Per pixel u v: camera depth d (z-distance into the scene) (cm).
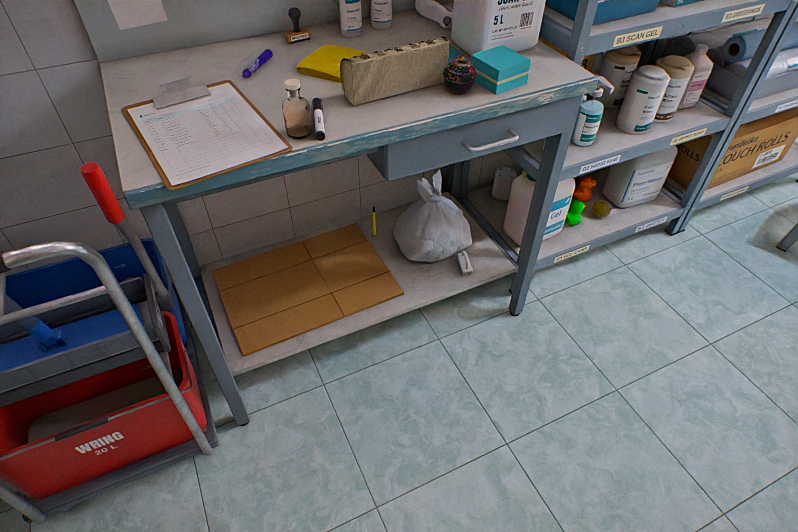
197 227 161.8
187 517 132.4
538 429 150.1
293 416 152.1
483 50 120.0
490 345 170.3
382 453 144.6
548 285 189.0
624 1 126.1
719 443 147.7
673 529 131.6
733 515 134.1
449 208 163.3
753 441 148.2
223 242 170.0
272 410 153.3
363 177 177.8
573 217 188.3
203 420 132.0
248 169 92.8
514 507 134.9
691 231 210.3
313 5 131.5
